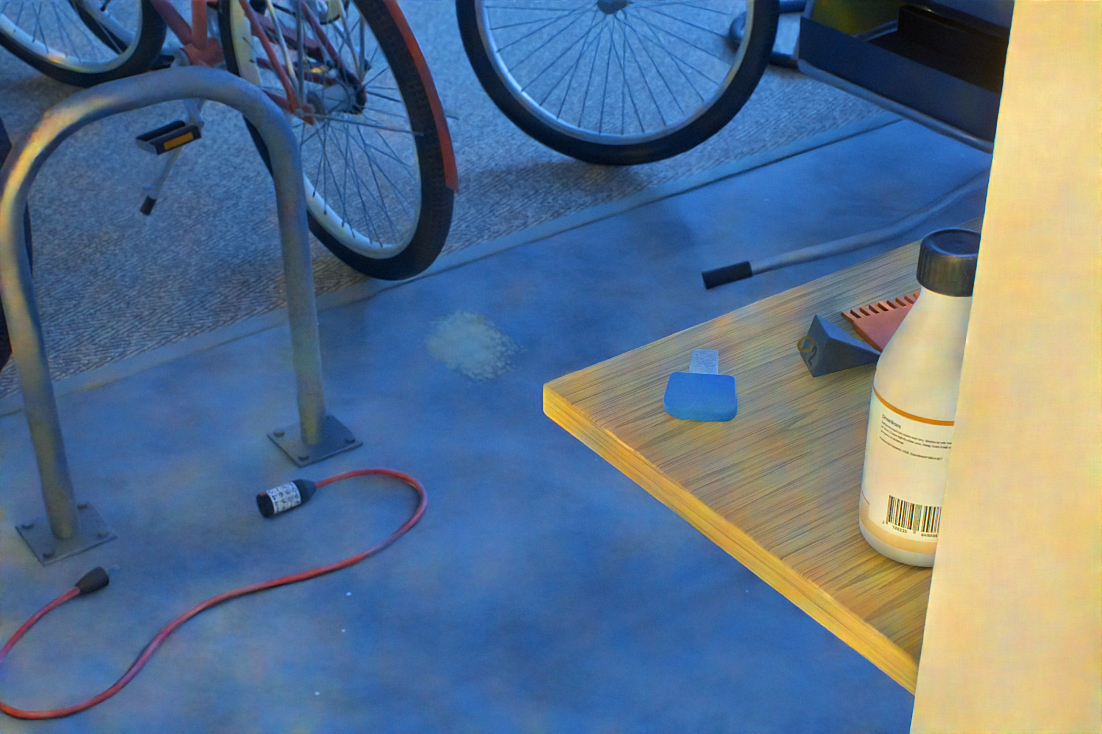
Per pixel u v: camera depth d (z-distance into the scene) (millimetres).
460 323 2828
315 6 3482
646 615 2164
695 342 902
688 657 2092
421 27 4087
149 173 3357
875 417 711
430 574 2241
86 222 3166
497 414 2583
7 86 3774
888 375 697
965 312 676
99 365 2709
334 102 2795
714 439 820
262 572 2248
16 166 2033
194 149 3458
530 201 3228
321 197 3252
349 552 2285
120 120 3596
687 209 3205
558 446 2504
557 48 3952
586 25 4089
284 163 2257
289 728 1989
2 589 2222
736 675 2063
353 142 3482
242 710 2017
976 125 3032
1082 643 581
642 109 3623
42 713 2002
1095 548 562
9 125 3578
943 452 694
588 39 4003
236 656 2102
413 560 2268
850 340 871
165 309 2869
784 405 846
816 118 3571
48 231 3134
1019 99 528
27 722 2002
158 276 2974
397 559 2270
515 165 3374
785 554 740
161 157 3425
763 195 3256
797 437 821
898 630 695
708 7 4195
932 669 655
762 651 2101
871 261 981
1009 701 623
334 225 2998
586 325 2820
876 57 3186
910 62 3116
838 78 3277
